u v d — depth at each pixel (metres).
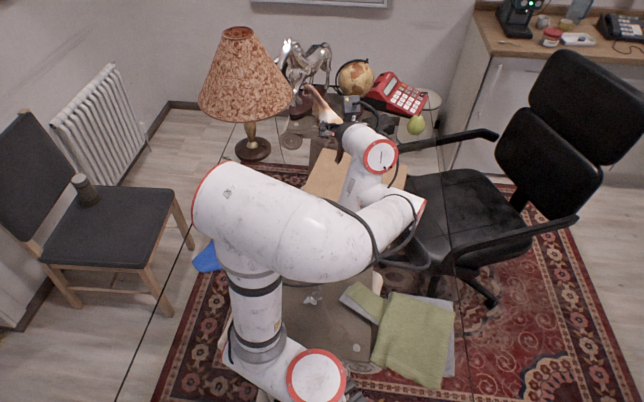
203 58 2.799
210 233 0.527
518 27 2.046
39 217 1.552
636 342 1.807
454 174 1.819
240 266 0.542
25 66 1.713
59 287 1.756
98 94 2.053
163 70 2.916
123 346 1.793
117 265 1.554
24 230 1.482
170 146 2.817
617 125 1.257
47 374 1.703
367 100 1.784
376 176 0.841
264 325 0.676
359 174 0.839
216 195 0.506
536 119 1.565
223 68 1.242
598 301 1.949
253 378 0.777
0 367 1.722
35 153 1.542
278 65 1.502
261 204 0.486
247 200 0.493
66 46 1.947
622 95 1.237
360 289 1.149
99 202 1.768
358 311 1.101
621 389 1.657
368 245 0.504
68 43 1.958
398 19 2.422
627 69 1.939
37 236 1.881
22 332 1.830
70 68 1.991
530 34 1.997
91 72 2.156
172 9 2.563
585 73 1.346
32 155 1.527
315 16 2.477
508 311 1.912
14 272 1.763
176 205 1.900
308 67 1.620
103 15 2.206
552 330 1.843
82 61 2.074
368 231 0.512
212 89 1.286
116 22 2.333
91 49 2.136
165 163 2.687
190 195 2.473
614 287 2.011
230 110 1.277
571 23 2.032
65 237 1.623
